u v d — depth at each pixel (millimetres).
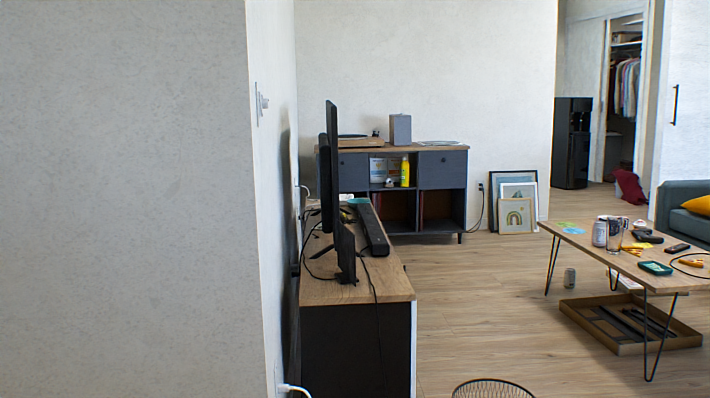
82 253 1264
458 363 2438
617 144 6976
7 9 1143
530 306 3042
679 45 4420
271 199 1697
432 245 4249
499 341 2637
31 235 1247
